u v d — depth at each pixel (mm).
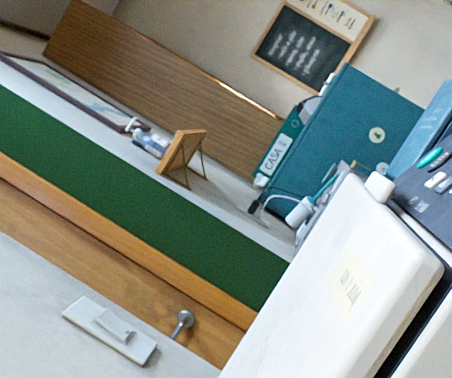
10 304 731
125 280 1829
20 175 1820
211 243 1786
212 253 1789
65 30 2866
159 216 1797
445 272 251
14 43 2742
